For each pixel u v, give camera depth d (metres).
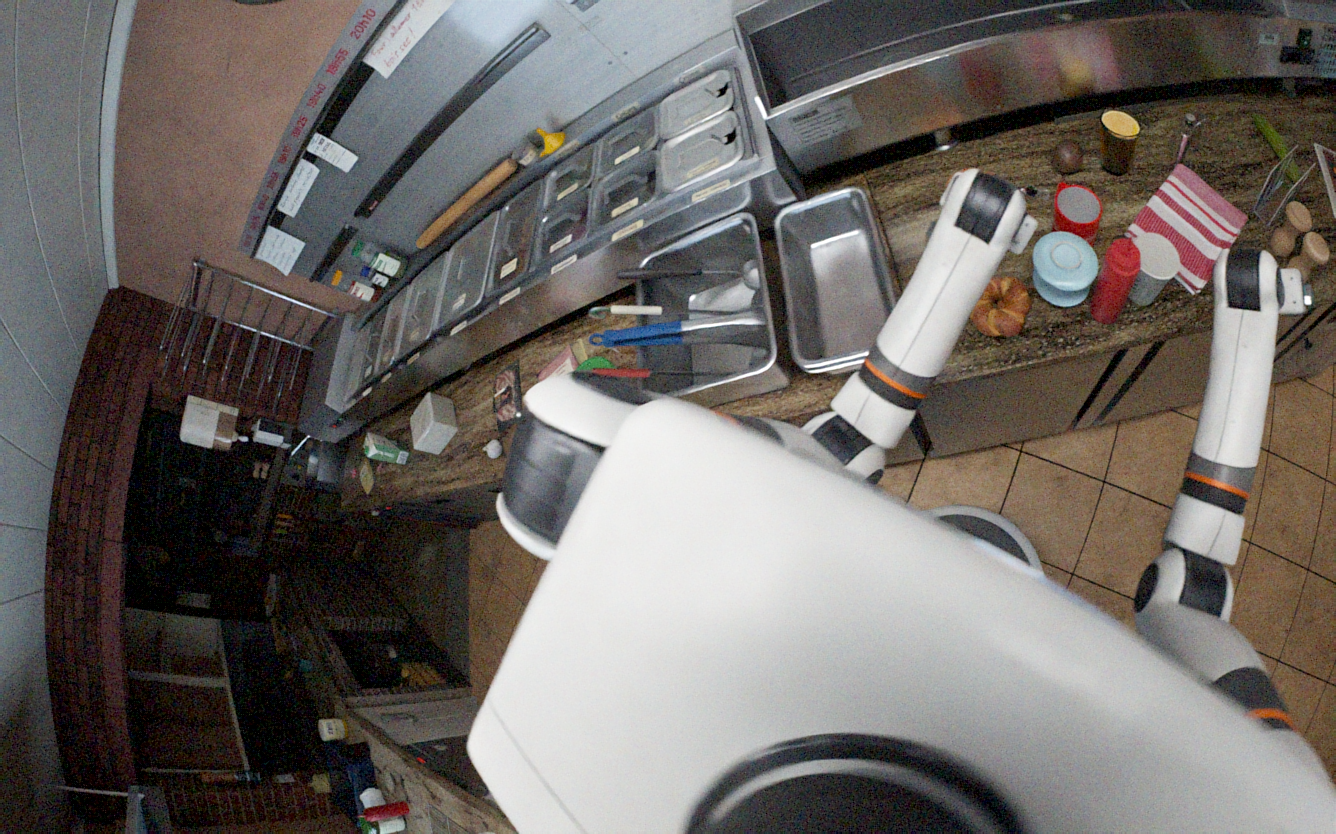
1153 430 1.019
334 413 1.702
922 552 0.095
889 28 0.717
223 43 0.524
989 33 0.626
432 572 2.992
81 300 0.826
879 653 0.092
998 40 0.450
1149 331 0.493
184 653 2.140
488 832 0.982
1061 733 0.065
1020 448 1.286
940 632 0.086
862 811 0.068
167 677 1.579
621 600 0.135
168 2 0.333
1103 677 0.064
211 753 1.354
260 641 2.698
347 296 1.672
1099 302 0.510
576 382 0.250
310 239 1.298
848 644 0.097
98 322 1.055
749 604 0.113
